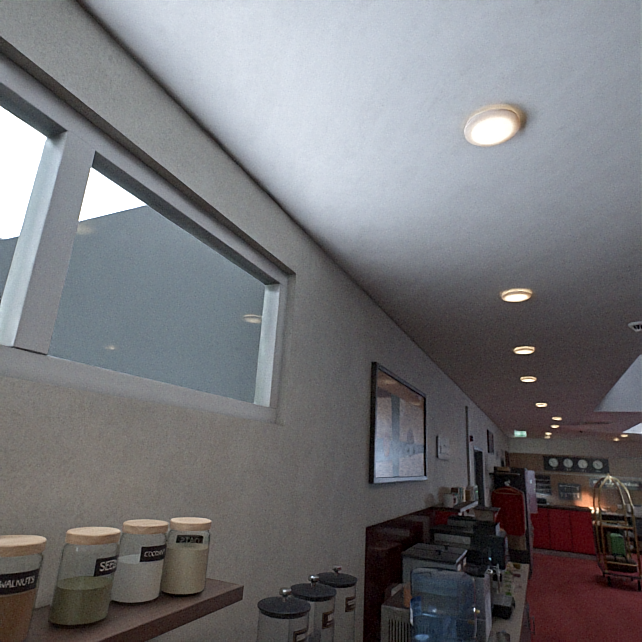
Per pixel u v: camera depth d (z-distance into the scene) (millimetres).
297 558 1674
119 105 1068
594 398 5727
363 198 1656
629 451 12265
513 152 1369
